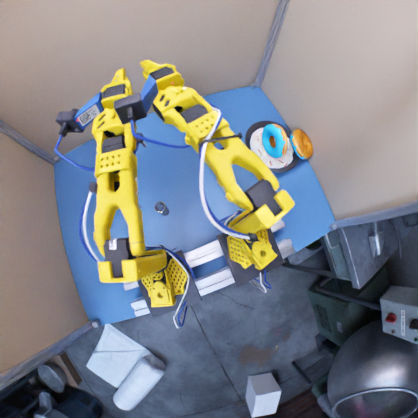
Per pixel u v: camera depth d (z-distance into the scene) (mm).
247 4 256
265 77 526
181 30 305
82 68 295
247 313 1264
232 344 1209
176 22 279
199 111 220
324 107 364
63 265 433
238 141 217
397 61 120
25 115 304
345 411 327
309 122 446
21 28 114
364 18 118
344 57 225
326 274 762
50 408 560
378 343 354
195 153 528
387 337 341
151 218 491
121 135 214
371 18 105
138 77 403
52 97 316
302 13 232
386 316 344
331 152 412
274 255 358
